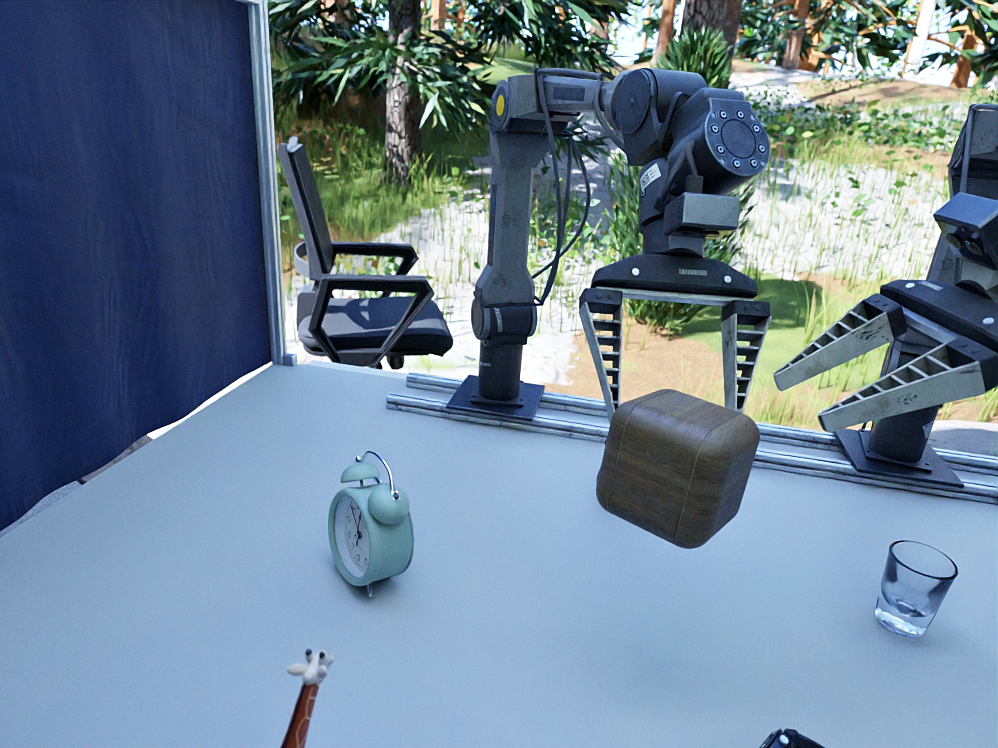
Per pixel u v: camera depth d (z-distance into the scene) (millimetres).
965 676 543
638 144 539
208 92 857
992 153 637
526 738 464
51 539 634
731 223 452
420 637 547
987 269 426
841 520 756
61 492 1190
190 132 833
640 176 541
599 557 664
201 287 900
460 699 492
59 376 689
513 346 915
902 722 496
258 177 994
